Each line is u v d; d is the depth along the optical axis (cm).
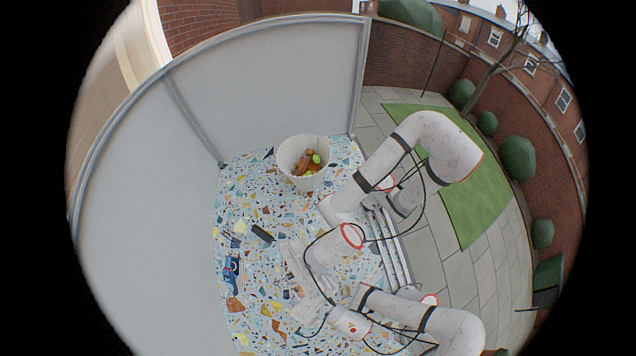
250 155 105.4
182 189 54.9
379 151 39.4
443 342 10.8
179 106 51.5
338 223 42.9
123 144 17.7
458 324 11.6
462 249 132.1
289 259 40.5
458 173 28.2
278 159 73.4
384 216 82.3
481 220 149.6
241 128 86.6
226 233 71.0
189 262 44.6
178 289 29.7
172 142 49.2
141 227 23.6
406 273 63.3
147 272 18.4
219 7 67.5
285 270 66.9
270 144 107.0
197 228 60.1
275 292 60.1
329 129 110.0
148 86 23.9
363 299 38.9
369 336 46.4
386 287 61.7
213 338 28.7
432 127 30.3
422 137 33.8
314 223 80.9
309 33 49.6
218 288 56.4
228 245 71.2
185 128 60.2
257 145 103.8
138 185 25.9
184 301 29.0
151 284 17.5
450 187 181.4
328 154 76.9
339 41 55.8
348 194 42.4
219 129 80.4
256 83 65.2
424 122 31.8
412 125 34.2
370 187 40.1
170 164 47.4
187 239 49.4
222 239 72.6
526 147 122.4
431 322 17.2
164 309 16.3
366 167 40.7
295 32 47.6
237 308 51.9
